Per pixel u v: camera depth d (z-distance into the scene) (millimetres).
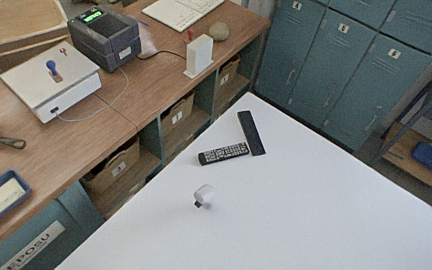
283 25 1840
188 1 1558
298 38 1829
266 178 1084
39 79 1027
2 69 1382
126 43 1188
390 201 1065
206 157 1092
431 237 996
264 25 1508
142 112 1113
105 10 1216
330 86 1893
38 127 1037
